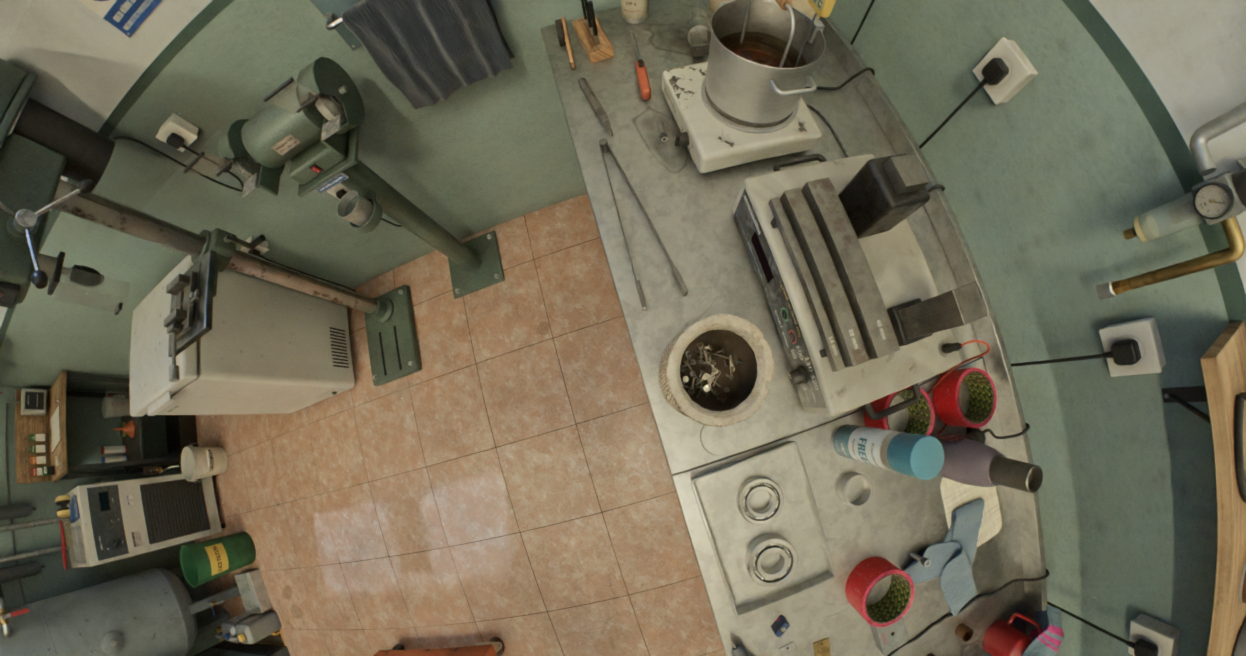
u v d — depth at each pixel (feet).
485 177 4.012
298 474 4.788
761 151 1.874
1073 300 1.315
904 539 1.720
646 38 2.212
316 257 3.978
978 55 1.322
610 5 2.346
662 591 4.367
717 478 1.814
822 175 1.621
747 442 1.839
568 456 4.646
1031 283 1.568
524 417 4.736
